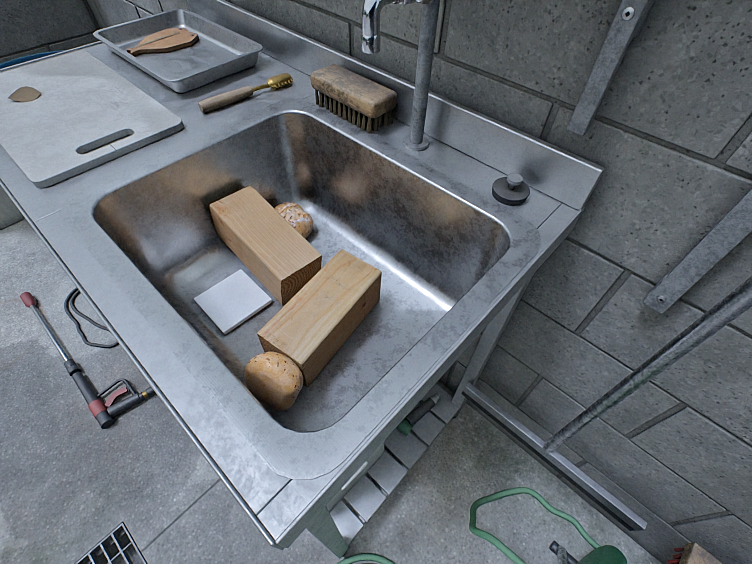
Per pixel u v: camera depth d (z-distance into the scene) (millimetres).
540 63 515
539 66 518
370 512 977
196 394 386
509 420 929
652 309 608
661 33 415
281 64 837
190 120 694
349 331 654
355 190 746
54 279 1534
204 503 1070
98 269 482
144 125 658
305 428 573
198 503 1070
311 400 601
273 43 826
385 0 432
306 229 786
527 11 491
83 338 1363
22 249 1627
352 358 647
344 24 704
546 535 1039
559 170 548
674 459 758
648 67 440
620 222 563
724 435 648
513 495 1096
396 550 1012
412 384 395
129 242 628
